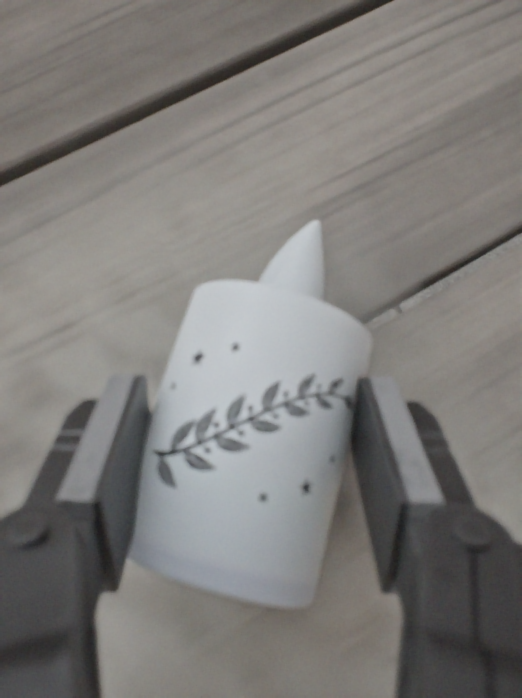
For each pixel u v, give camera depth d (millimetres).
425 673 54
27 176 161
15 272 155
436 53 178
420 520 84
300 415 105
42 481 89
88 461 88
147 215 160
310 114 171
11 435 145
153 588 138
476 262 966
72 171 162
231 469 101
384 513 91
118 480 91
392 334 156
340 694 135
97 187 161
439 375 154
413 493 83
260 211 162
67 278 155
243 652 136
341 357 112
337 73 174
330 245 161
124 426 96
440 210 166
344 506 145
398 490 84
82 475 85
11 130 164
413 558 80
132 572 138
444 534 75
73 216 159
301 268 127
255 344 107
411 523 83
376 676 136
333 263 160
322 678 135
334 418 110
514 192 168
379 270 160
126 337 152
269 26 176
